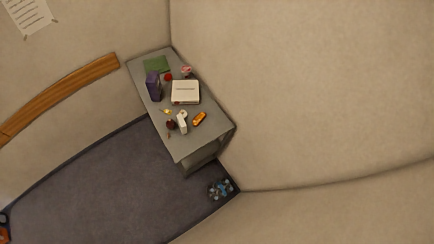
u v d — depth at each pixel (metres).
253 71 0.522
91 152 1.320
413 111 0.146
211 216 1.211
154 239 1.126
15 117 0.427
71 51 0.545
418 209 0.096
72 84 0.691
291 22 0.299
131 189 1.284
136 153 1.451
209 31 0.595
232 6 0.413
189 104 0.827
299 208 0.454
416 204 0.105
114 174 1.300
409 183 0.147
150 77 0.654
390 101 0.188
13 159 0.534
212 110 0.844
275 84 0.468
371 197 0.225
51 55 0.456
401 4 0.083
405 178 0.165
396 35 0.122
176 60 0.971
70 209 0.991
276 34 0.358
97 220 1.048
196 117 0.791
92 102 0.955
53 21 0.341
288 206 0.527
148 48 0.952
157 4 0.693
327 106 0.343
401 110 0.170
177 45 0.967
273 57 0.415
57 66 0.531
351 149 0.324
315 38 0.275
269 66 0.448
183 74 0.869
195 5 0.557
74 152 1.170
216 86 0.814
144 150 1.486
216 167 1.573
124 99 1.207
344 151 0.347
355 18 0.173
